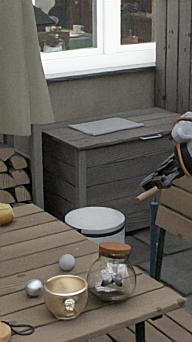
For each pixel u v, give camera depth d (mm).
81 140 3673
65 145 3699
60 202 3856
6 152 3554
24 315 1627
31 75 1630
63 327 1574
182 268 3540
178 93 4273
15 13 1495
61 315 1591
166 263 3598
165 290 1739
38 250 1976
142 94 4460
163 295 1714
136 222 3913
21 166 3615
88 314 1629
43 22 3347
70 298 1570
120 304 1673
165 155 3904
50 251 1969
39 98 1648
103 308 1656
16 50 1513
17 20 1500
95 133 3757
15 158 3585
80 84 4194
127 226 3885
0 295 1726
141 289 1745
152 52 4507
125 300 1692
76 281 1653
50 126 3962
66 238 2055
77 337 1539
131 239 3896
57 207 3896
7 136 3855
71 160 3671
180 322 2165
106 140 3668
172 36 4226
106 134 3792
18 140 4064
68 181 3738
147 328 2122
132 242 3856
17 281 1793
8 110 1552
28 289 1697
